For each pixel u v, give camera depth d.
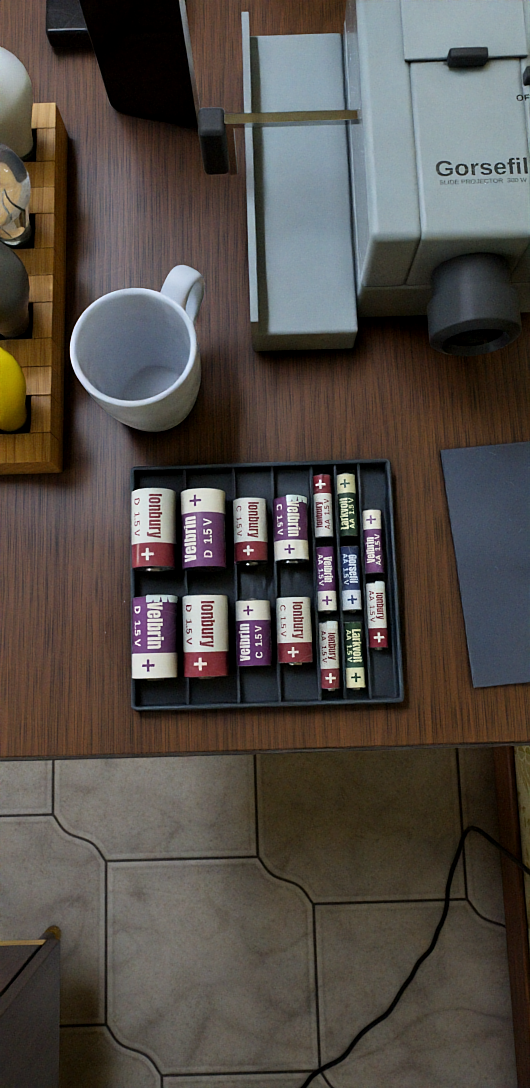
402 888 1.252
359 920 1.245
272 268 0.569
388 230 0.482
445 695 0.558
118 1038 1.220
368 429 0.590
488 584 0.567
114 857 1.264
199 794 1.279
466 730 0.554
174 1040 1.219
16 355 0.564
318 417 0.592
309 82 0.594
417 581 0.571
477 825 1.267
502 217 0.482
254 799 1.277
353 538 0.574
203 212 0.621
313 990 1.229
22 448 0.553
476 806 1.272
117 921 1.248
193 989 1.231
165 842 1.267
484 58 0.492
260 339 0.570
